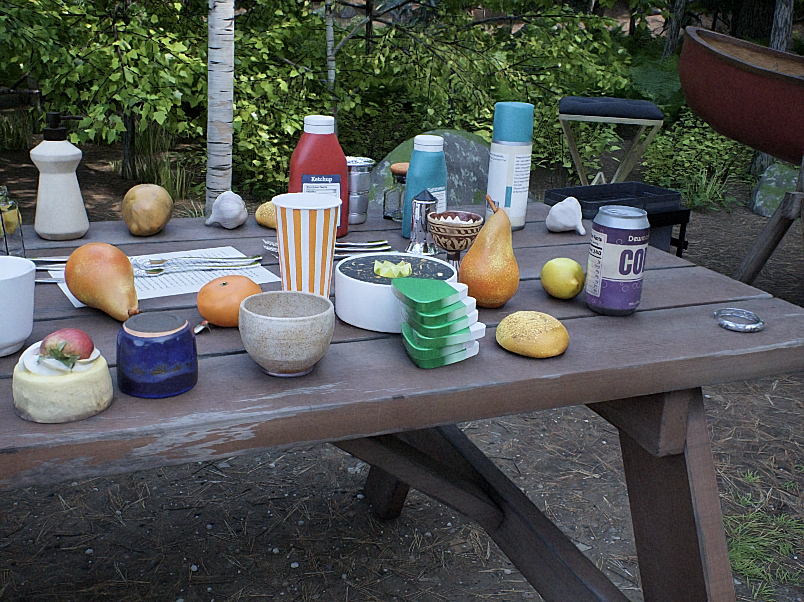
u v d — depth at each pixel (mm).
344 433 772
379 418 781
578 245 1332
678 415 948
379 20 5217
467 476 1412
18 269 849
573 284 1040
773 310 1069
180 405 742
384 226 1391
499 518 1305
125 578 1690
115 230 1290
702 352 921
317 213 904
